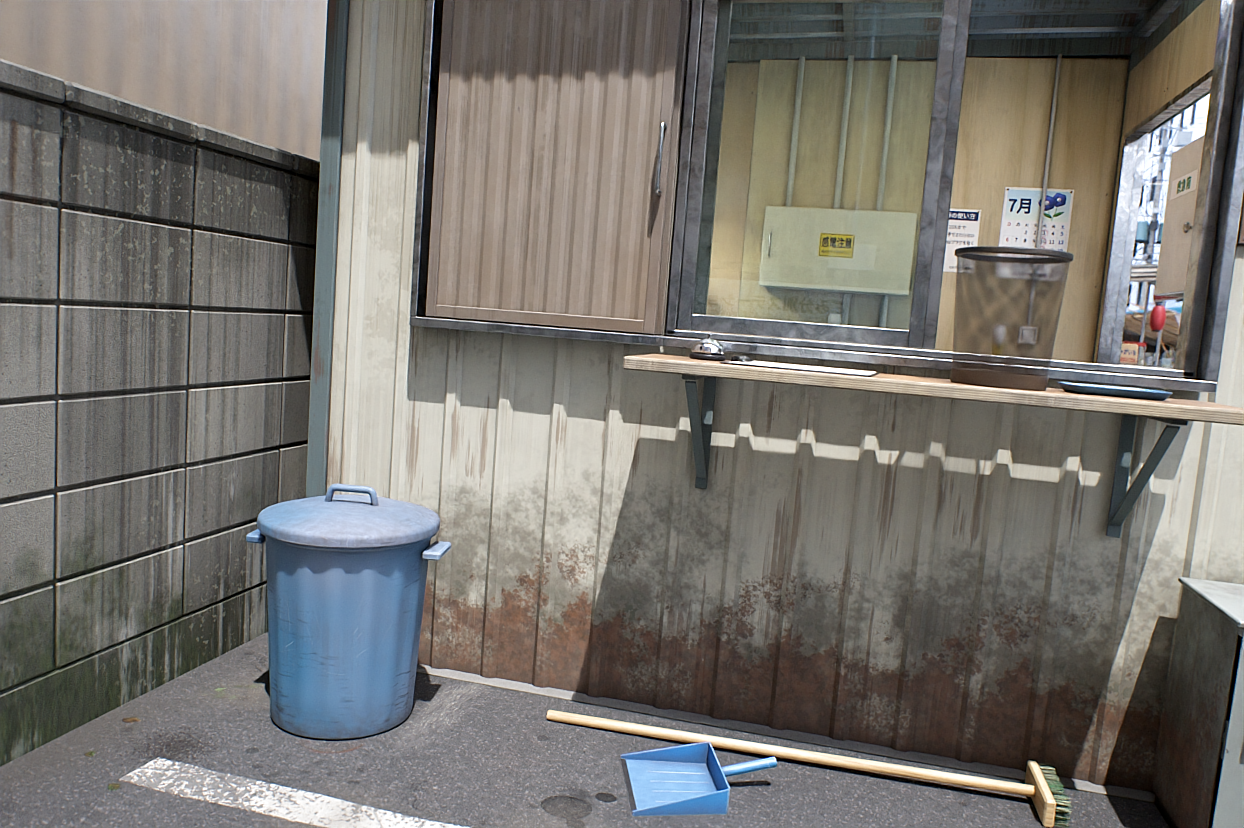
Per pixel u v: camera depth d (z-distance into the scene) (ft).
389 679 7.024
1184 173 9.201
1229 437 6.685
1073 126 13.732
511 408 8.031
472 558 8.252
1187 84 10.860
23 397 6.053
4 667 6.098
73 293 6.355
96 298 6.556
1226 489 6.718
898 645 7.395
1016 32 13.963
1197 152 8.886
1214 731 5.917
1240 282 6.554
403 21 7.993
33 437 6.152
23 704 6.274
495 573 8.170
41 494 6.287
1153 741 6.982
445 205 7.806
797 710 7.641
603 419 7.845
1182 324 6.791
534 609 8.145
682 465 7.673
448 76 7.701
